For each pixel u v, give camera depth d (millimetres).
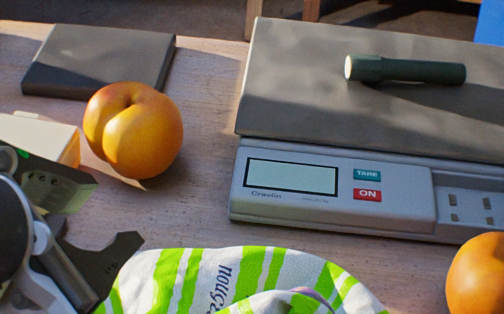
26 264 441
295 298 570
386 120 851
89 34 998
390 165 816
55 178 520
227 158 858
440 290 733
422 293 729
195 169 841
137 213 784
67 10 2922
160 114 782
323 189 780
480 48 984
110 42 987
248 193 769
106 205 790
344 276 695
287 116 844
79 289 450
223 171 841
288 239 772
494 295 636
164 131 781
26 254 439
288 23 992
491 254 660
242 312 578
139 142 774
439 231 766
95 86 913
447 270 753
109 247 498
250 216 775
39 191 520
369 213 763
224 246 759
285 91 878
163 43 992
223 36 2843
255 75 898
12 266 434
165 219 781
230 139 883
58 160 777
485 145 830
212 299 661
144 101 791
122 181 819
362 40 974
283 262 707
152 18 2910
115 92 799
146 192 808
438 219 788
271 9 3018
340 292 690
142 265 687
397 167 815
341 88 891
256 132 822
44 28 1037
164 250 712
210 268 686
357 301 676
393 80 901
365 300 674
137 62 956
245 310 577
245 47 1030
